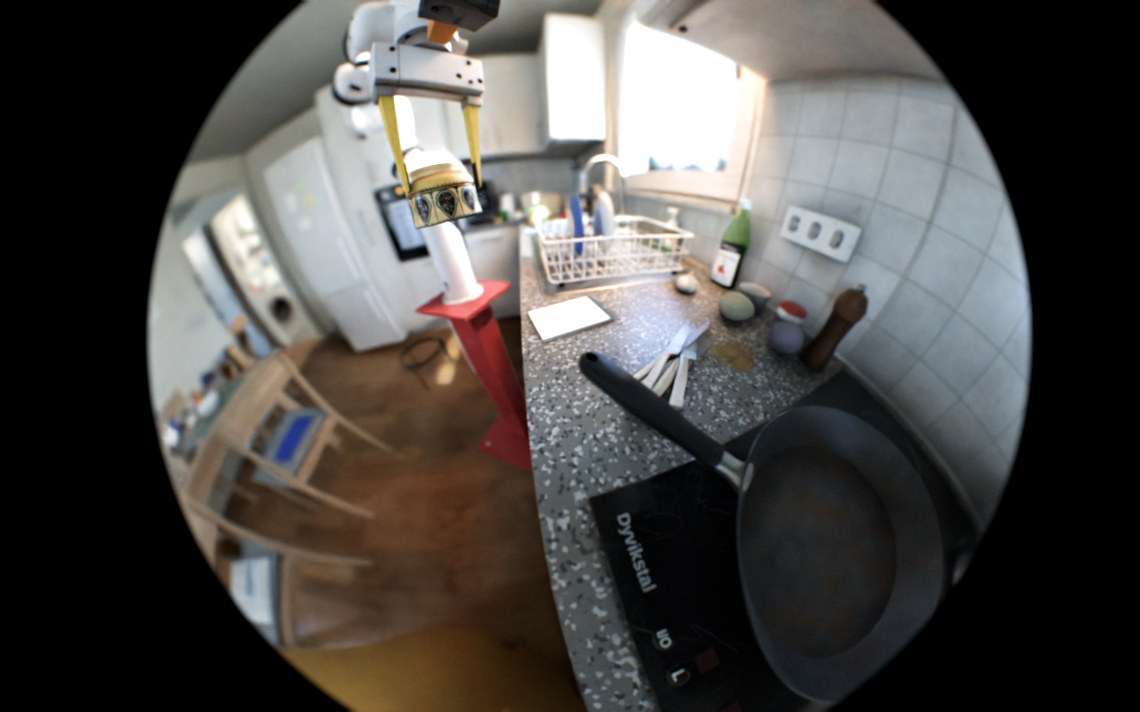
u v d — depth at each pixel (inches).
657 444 8.68
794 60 6.20
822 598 2.80
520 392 37.40
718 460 5.86
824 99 7.07
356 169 35.43
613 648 3.29
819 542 4.31
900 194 5.57
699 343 13.55
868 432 5.84
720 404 10.12
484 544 27.55
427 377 57.09
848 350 11.58
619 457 8.30
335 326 68.92
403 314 66.01
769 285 17.89
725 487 6.82
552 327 15.06
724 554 5.02
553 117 37.64
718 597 4.01
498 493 34.70
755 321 16.24
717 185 21.72
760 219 16.91
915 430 6.32
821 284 12.99
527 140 52.87
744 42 6.54
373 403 48.24
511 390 34.26
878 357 9.32
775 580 3.86
